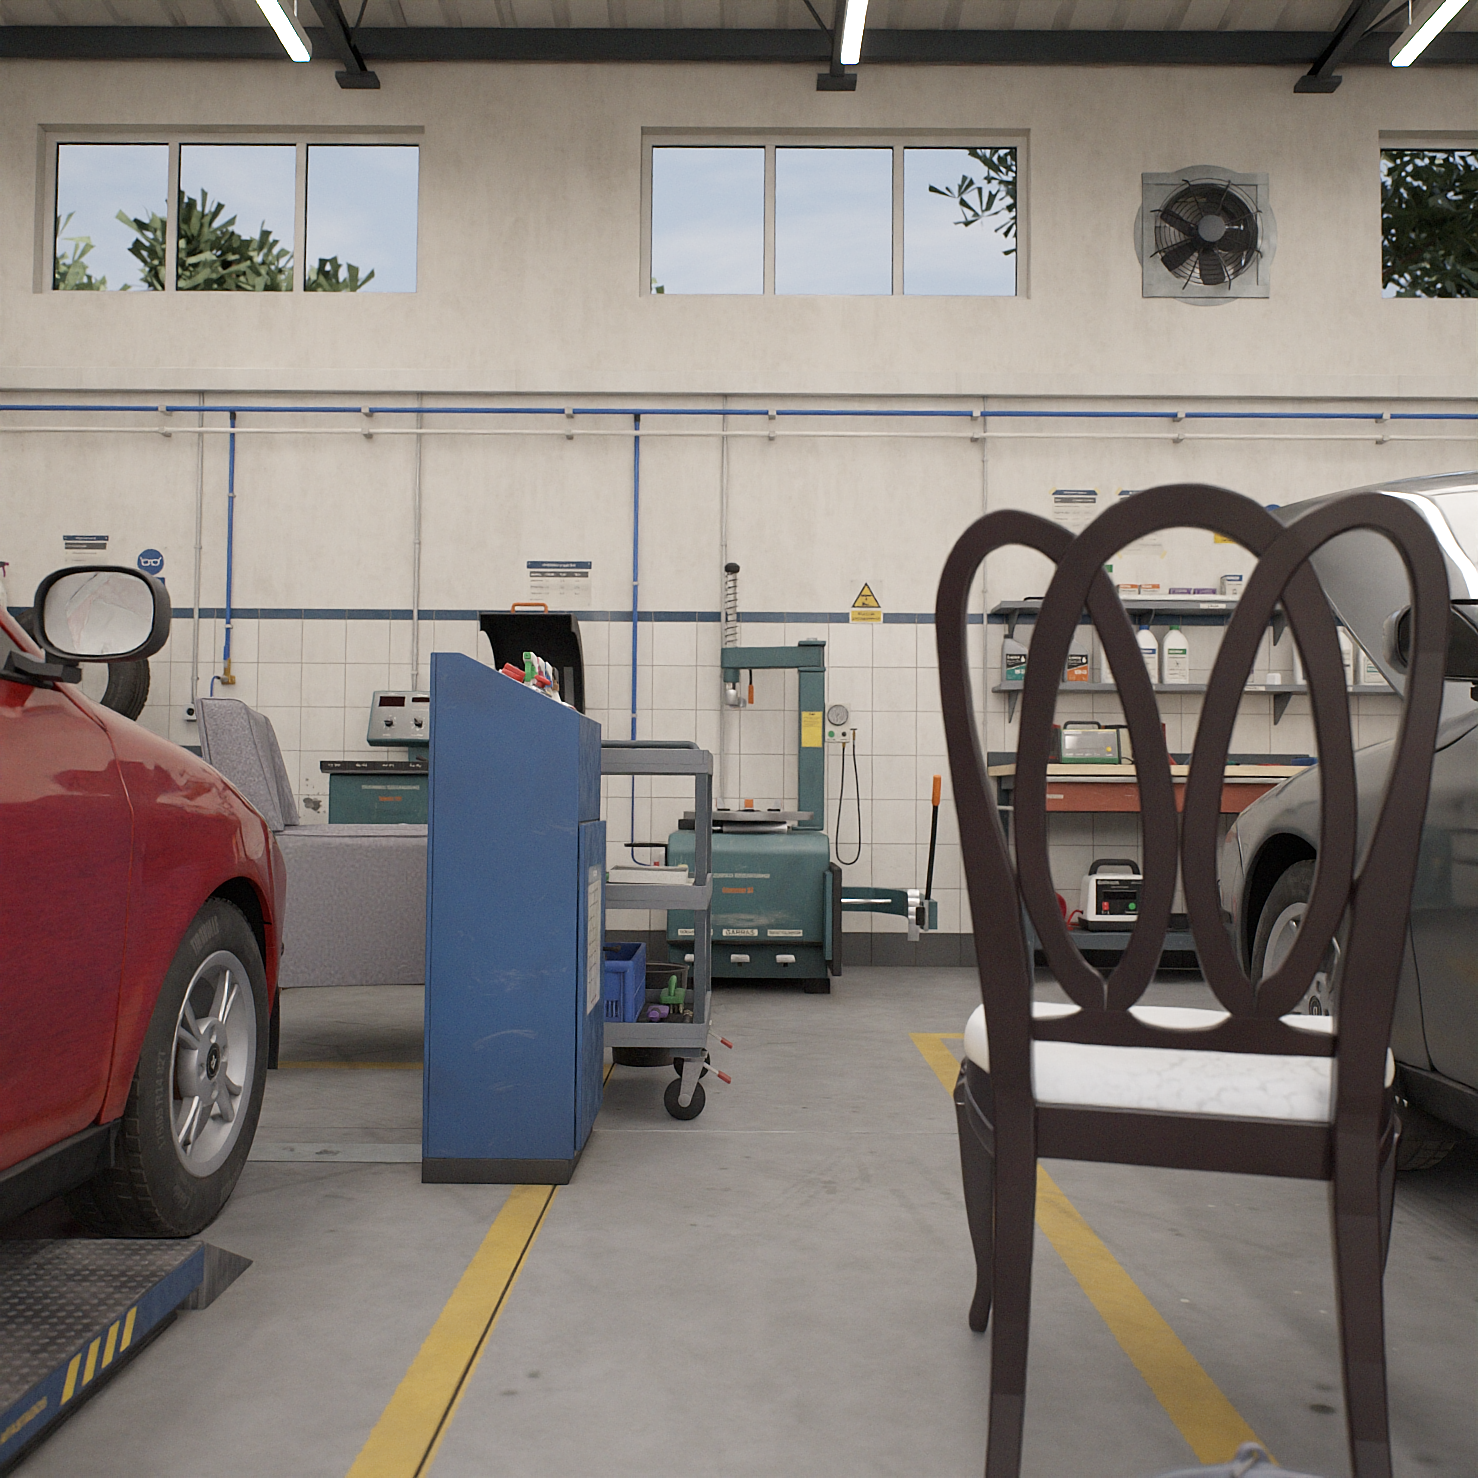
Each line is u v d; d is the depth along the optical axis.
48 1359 1.578
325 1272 2.163
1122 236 6.204
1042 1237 2.363
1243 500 1.356
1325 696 1.368
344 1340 1.896
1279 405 6.168
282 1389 1.740
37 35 6.145
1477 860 2.186
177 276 6.323
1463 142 6.292
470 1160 2.656
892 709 6.125
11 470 6.194
